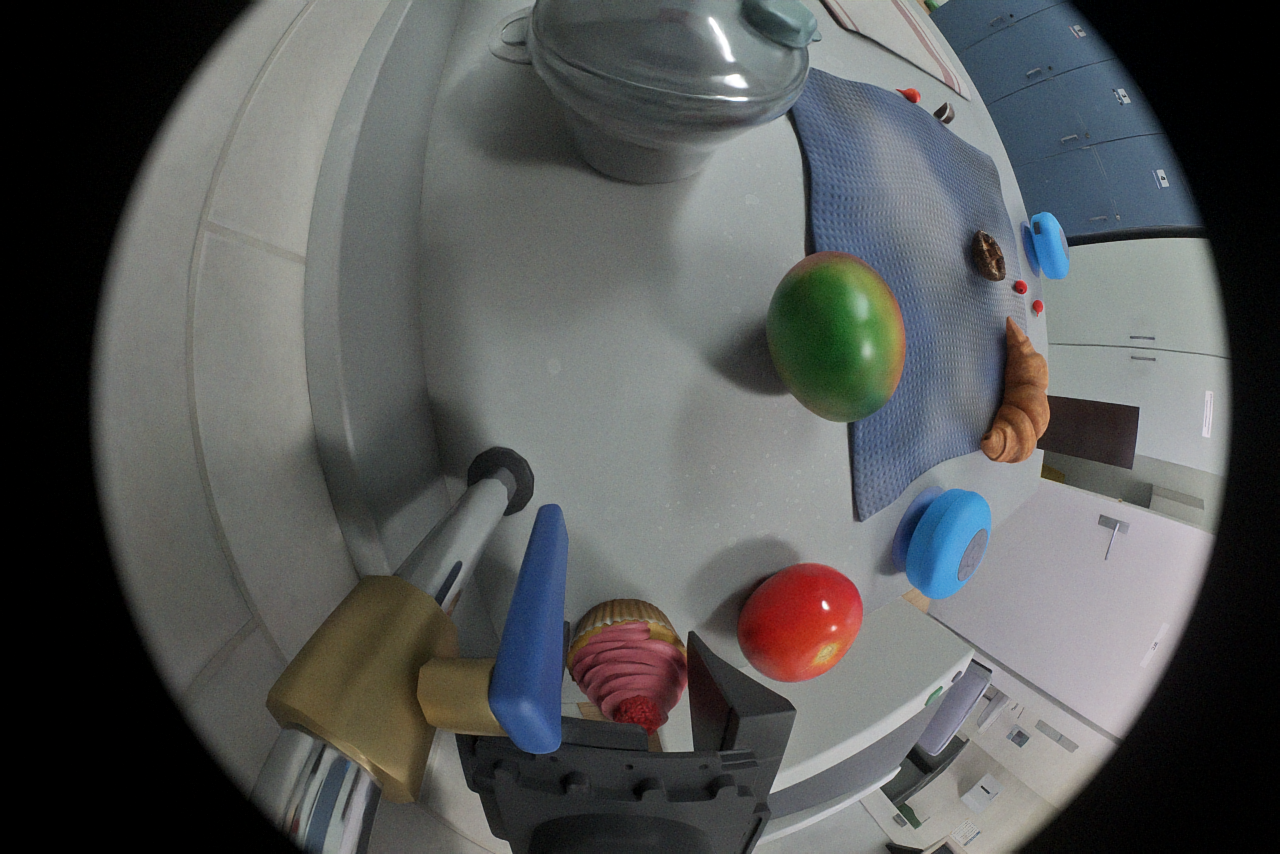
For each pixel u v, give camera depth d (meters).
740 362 0.180
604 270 0.162
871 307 0.101
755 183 0.172
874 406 0.126
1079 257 0.648
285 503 0.061
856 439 0.195
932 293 0.204
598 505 0.172
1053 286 0.842
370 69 0.064
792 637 0.141
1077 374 0.786
